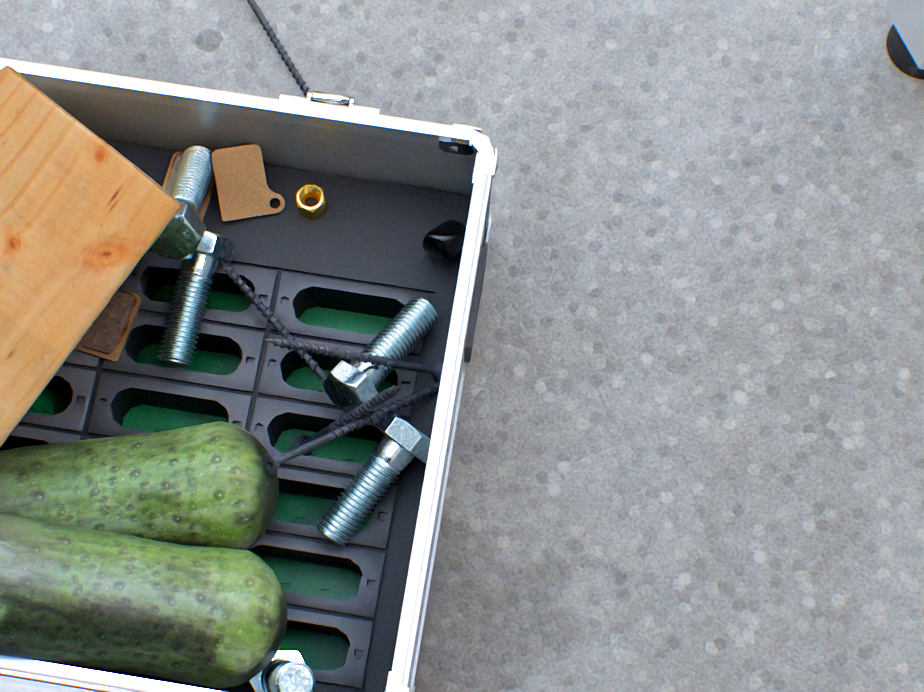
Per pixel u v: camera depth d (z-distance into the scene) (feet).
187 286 2.380
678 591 2.443
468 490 2.487
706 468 2.500
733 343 2.561
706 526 2.473
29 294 2.086
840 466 2.502
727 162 2.654
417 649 2.371
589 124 2.672
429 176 2.464
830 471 2.500
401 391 2.394
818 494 2.489
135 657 2.082
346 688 2.273
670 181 2.643
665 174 2.646
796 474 2.498
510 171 2.646
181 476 2.179
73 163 2.109
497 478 2.493
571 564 2.454
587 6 2.737
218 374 2.499
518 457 2.503
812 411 2.528
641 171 2.648
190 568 2.107
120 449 2.213
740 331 2.567
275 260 2.456
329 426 2.361
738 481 2.494
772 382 2.542
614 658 2.413
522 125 2.671
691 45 2.717
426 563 2.133
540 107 2.681
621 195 2.635
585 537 2.467
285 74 2.696
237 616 2.096
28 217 2.085
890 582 2.449
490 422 2.520
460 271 2.245
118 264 2.137
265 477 2.219
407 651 2.098
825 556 2.460
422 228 2.473
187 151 2.446
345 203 2.485
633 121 2.674
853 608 2.437
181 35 2.716
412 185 2.508
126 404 2.453
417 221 2.477
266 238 2.467
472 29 2.723
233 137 2.443
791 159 2.656
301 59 2.705
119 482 2.179
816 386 2.540
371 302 2.471
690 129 2.671
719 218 2.624
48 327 2.098
